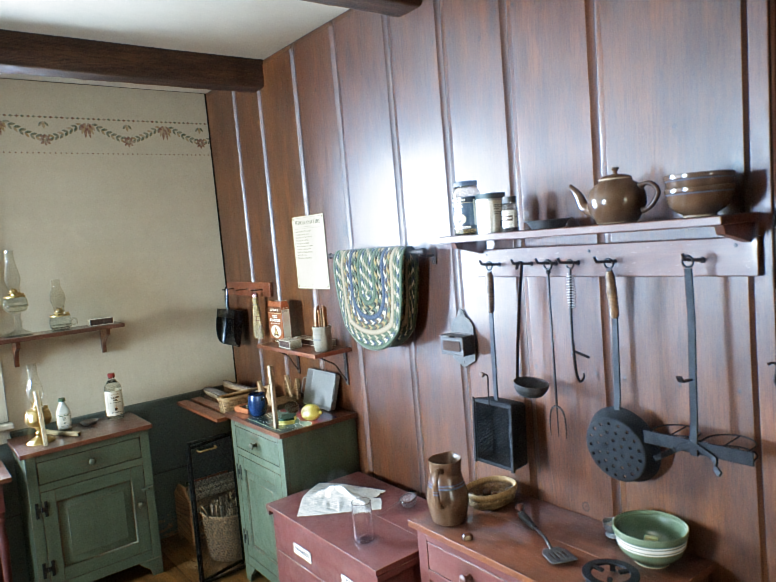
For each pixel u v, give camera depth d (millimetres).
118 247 3673
